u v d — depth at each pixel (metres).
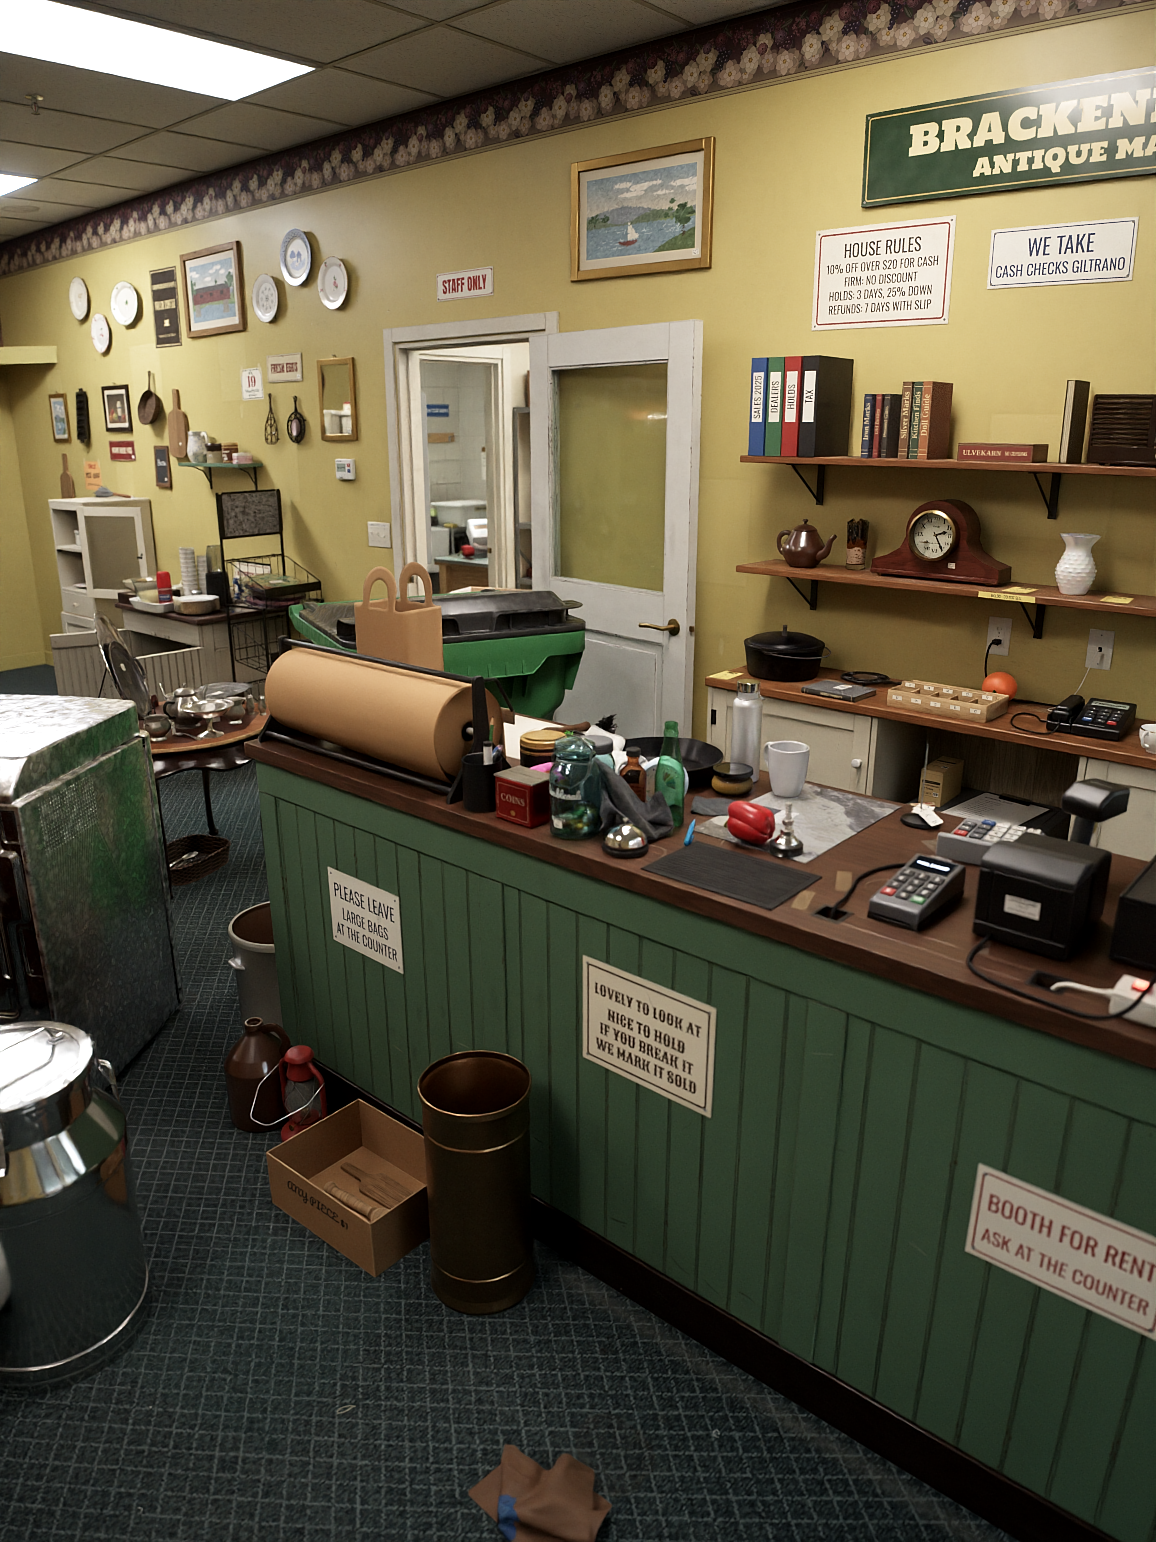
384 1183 2.453
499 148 4.056
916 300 3.154
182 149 4.856
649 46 3.531
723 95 3.400
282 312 5.173
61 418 6.969
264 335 5.311
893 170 3.088
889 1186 1.655
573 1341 2.035
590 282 3.926
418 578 5.033
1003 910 1.553
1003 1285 1.557
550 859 1.968
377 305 4.714
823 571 3.354
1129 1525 1.502
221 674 5.501
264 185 5.043
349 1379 1.946
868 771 3.199
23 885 2.459
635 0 3.179
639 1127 2.007
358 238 4.695
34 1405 1.872
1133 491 2.888
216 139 4.704
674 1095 1.920
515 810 2.052
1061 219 2.841
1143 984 1.367
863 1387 1.786
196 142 4.744
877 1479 1.745
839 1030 1.644
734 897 1.730
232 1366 1.969
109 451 6.650
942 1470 1.702
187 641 5.444
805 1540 1.645
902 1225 1.655
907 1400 1.728
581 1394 1.918
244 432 5.617
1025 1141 1.481
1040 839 1.651
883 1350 1.738
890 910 1.634
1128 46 2.630
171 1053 2.990
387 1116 2.496
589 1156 2.125
